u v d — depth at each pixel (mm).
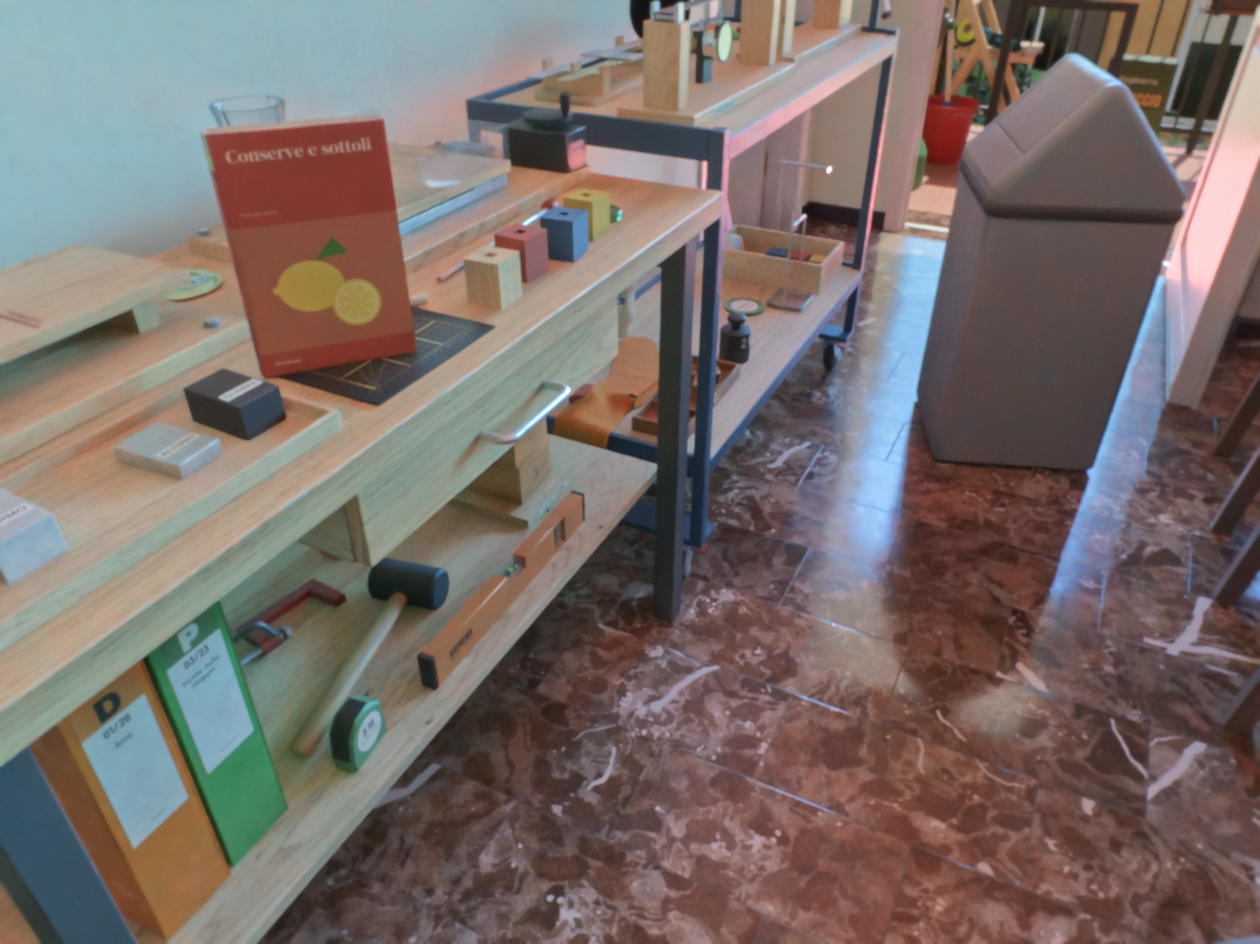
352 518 782
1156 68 4187
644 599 1777
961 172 2059
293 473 708
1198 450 2227
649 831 1354
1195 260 2626
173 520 635
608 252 1104
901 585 1812
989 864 1311
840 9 2014
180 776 847
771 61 1669
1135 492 2079
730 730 1511
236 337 888
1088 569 1854
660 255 1163
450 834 1349
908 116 3291
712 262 1415
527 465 1449
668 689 1585
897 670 1623
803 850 1329
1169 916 1247
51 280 849
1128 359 1968
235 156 728
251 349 886
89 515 653
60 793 801
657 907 1256
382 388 815
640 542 1924
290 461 720
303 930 1228
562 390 979
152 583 601
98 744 755
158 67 1058
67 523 645
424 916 1245
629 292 1986
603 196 1126
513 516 1442
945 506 2033
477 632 1220
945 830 1357
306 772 1055
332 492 716
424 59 1451
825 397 2442
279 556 1380
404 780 1428
